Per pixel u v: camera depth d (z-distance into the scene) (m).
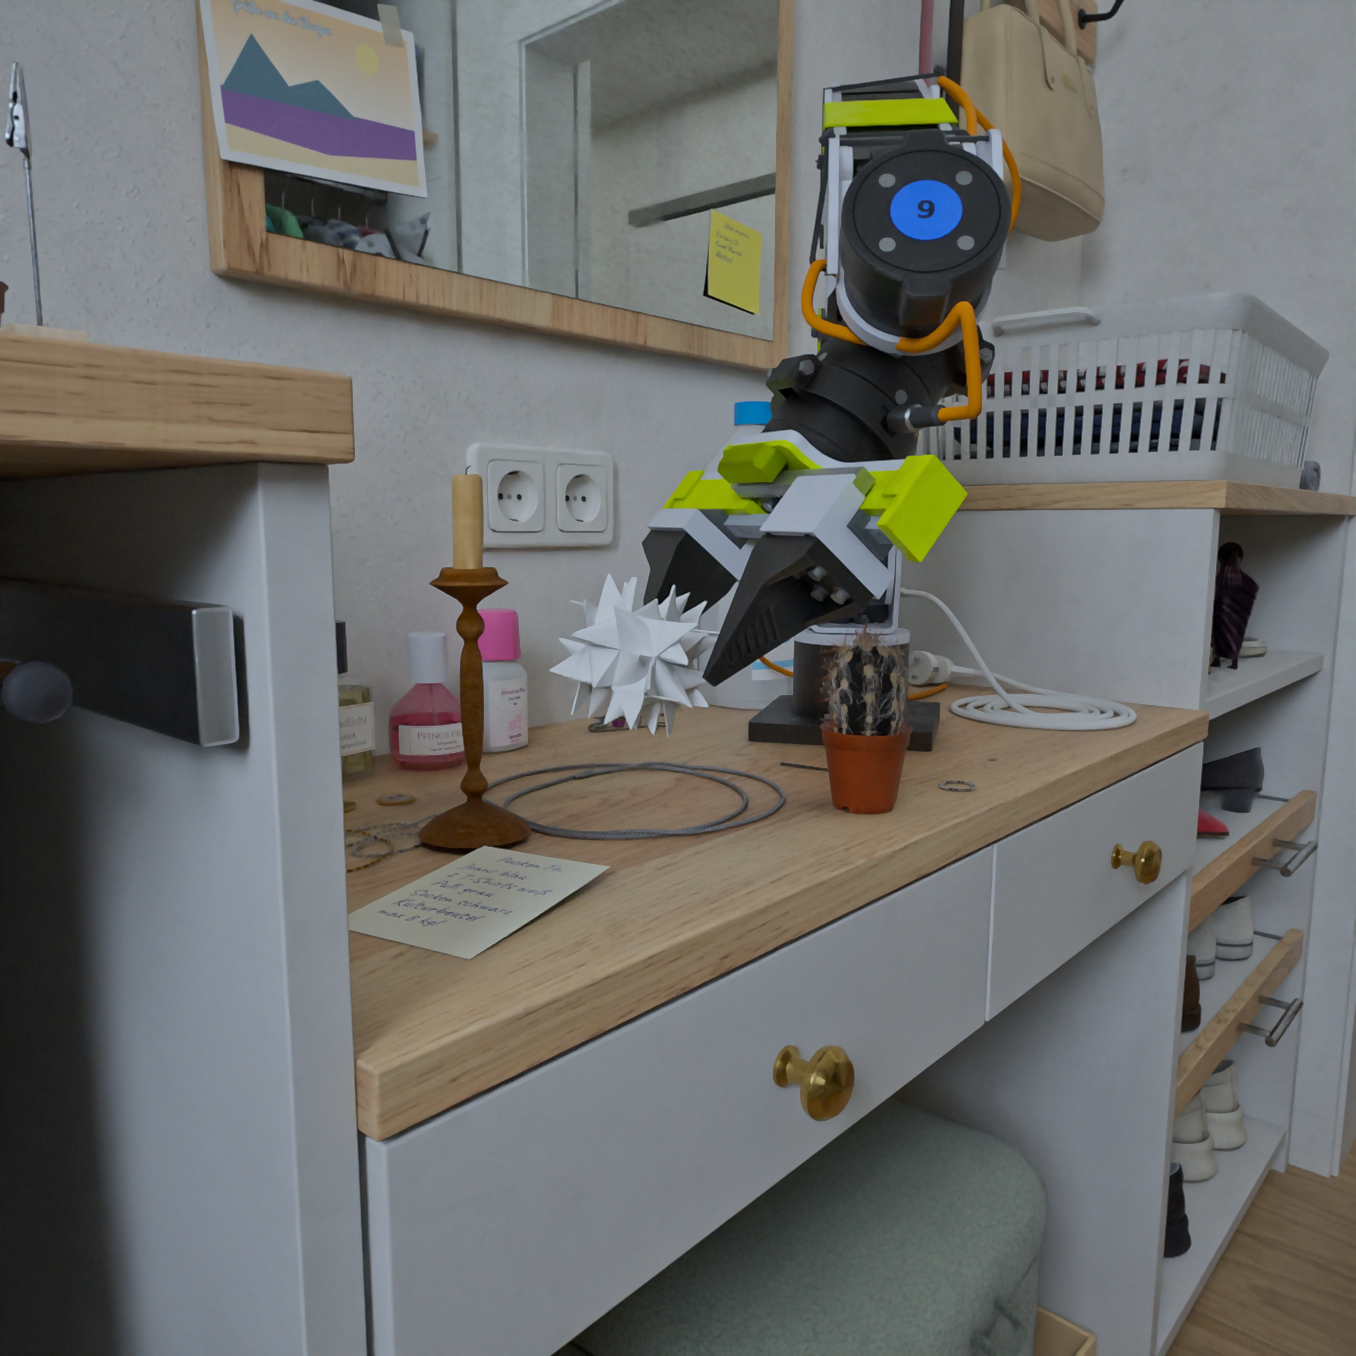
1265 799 1.493
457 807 0.567
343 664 0.683
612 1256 0.425
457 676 0.828
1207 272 1.518
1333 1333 1.233
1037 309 1.534
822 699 0.839
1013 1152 0.870
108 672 0.337
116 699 0.335
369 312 0.741
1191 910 1.042
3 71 0.566
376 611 0.768
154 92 0.623
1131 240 1.582
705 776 0.711
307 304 0.706
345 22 0.681
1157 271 1.562
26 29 0.572
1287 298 1.456
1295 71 1.422
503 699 0.781
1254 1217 1.440
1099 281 1.618
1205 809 1.438
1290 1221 1.432
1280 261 1.457
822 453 0.435
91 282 0.608
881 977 0.567
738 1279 0.709
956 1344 0.696
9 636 0.398
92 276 0.608
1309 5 1.404
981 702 0.993
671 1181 0.449
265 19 0.643
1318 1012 1.512
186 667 0.299
